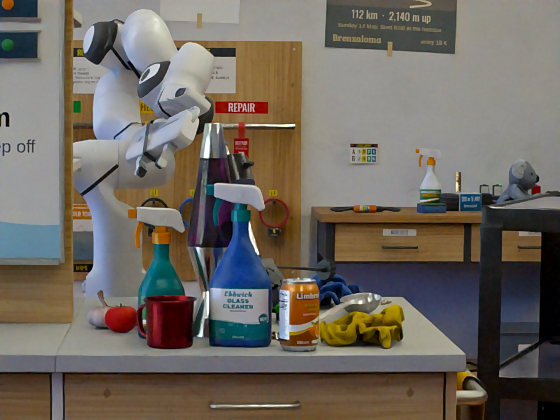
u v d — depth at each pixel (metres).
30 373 2.644
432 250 5.770
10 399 2.642
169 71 3.404
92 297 3.384
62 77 2.935
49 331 2.872
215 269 2.808
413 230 5.761
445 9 6.148
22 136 2.943
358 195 6.181
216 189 2.704
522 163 5.854
